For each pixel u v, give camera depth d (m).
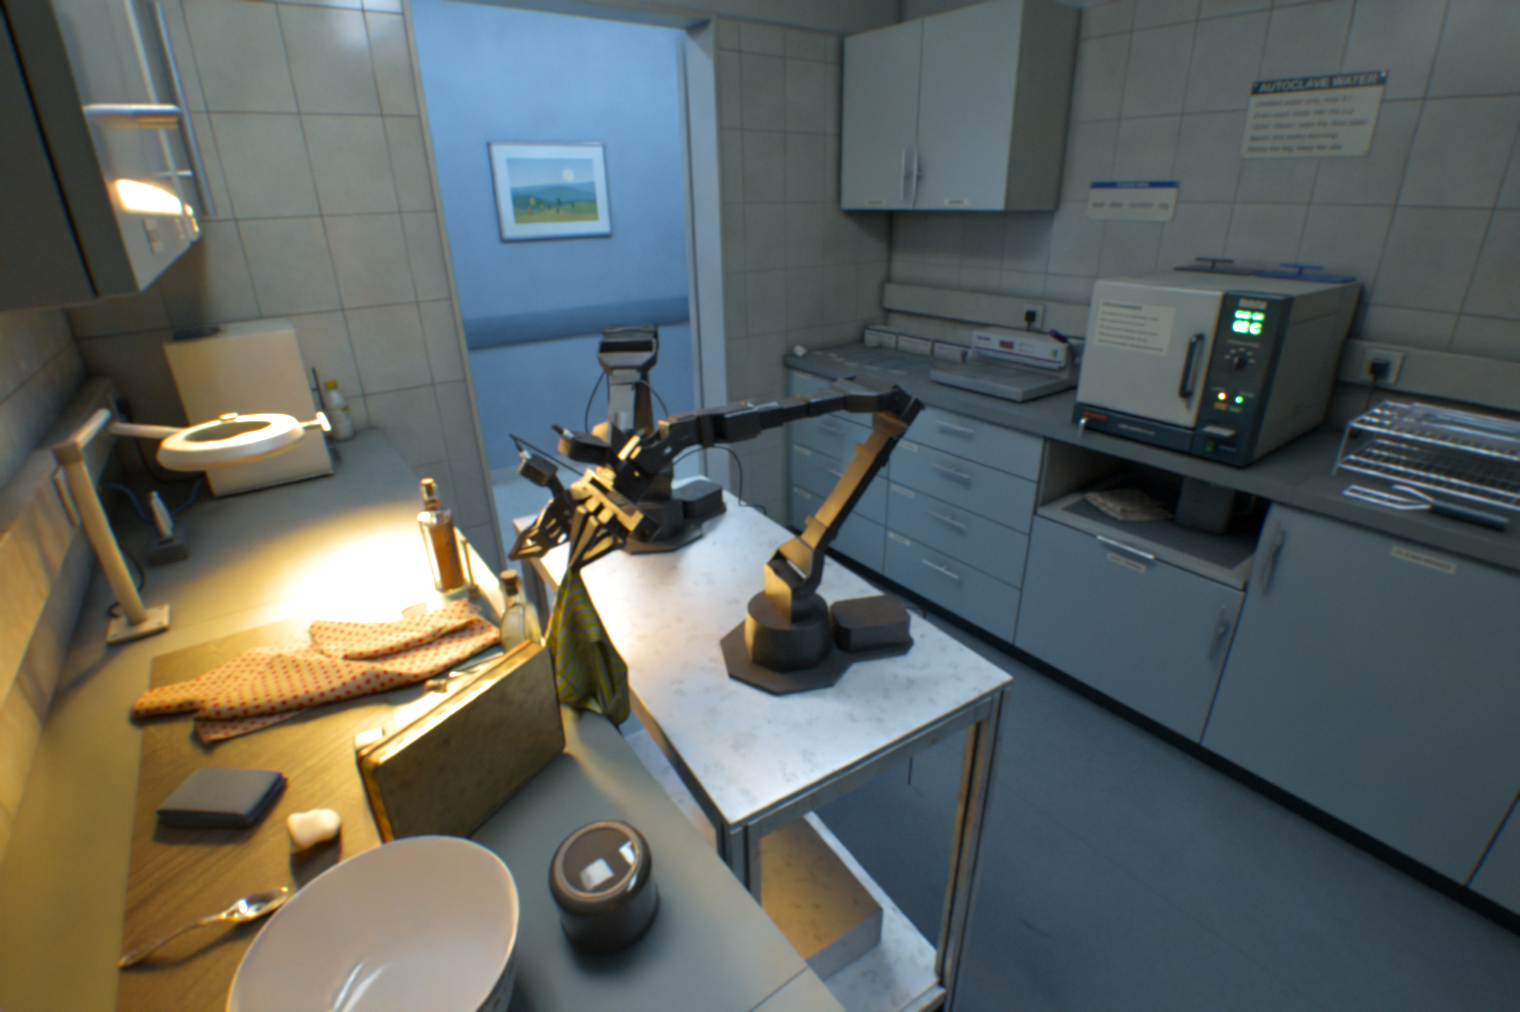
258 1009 0.481
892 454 2.605
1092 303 1.843
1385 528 1.431
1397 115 1.674
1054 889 1.630
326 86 1.757
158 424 1.763
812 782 0.847
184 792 0.744
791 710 0.966
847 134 2.732
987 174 2.292
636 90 3.829
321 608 1.134
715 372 2.845
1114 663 2.068
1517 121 1.506
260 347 1.534
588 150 3.765
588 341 4.123
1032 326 2.600
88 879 0.664
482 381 3.824
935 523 2.517
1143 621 1.960
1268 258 1.985
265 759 0.818
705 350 2.864
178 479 1.683
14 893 0.646
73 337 1.597
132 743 0.844
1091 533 2.026
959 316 2.865
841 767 0.868
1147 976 1.432
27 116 0.281
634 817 0.744
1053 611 2.200
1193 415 1.708
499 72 3.398
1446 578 1.382
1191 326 1.658
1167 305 1.690
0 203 0.284
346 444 1.936
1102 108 2.246
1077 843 1.748
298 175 1.782
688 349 4.550
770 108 2.549
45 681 0.919
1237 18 1.887
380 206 1.917
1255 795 1.870
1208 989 1.401
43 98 0.283
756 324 2.815
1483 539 1.304
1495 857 1.414
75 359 1.562
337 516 1.481
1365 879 1.617
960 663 1.057
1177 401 1.729
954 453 2.364
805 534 1.044
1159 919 1.550
